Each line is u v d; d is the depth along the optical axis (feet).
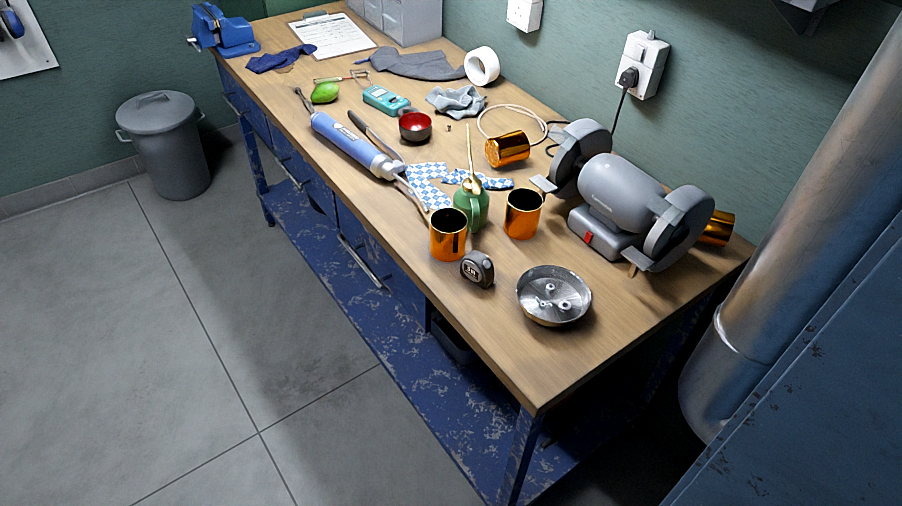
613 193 3.858
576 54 5.020
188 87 8.749
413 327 6.453
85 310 7.240
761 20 3.623
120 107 7.983
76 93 7.867
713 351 3.429
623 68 4.467
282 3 6.758
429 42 6.402
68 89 7.778
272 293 7.552
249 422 6.271
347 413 6.391
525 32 5.435
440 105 5.276
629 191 3.794
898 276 1.284
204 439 6.115
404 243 4.169
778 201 4.033
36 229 8.205
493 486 5.234
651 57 4.216
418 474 5.942
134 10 7.680
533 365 3.481
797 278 2.759
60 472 5.812
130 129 7.675
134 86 8.268
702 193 3.600
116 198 8.733
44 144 8.015
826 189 2.476
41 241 8.045
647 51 4.223
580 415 5.687
